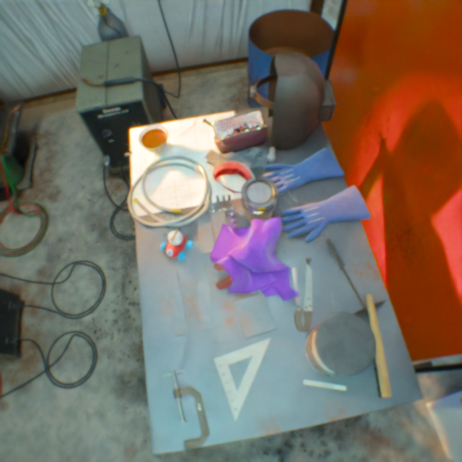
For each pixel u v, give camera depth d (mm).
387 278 1609
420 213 1243
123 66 1802
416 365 1665
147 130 1286
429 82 1049
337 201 1142
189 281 1070
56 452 1588
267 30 2258
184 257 1092
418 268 1319
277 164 1226
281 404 899
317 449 1550
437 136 1059
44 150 2478
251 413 893
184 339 991
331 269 1064
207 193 1194
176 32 2423
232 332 994
